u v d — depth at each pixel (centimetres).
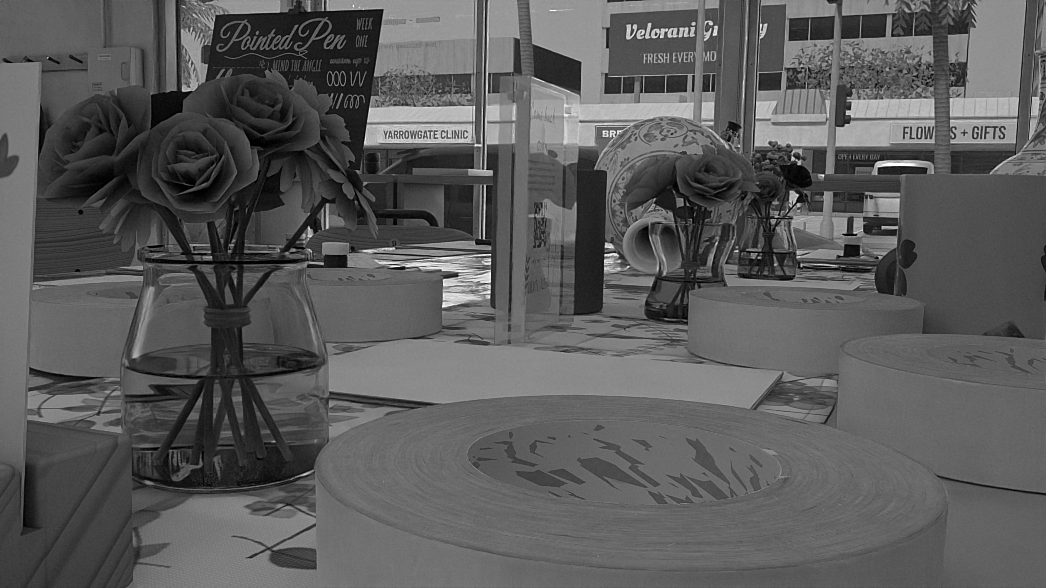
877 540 18.8
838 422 43.7
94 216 194.1
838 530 19.3
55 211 189.5
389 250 168.6
